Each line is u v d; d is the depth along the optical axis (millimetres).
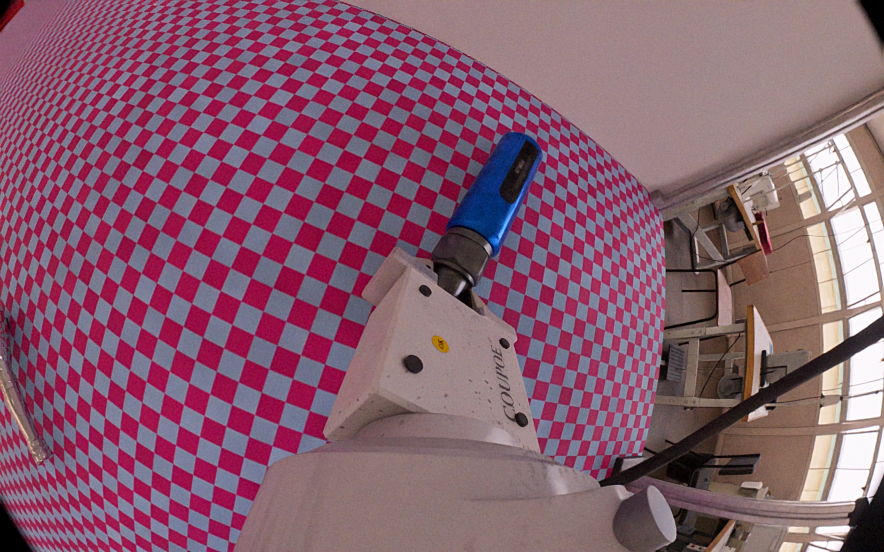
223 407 137
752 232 1215
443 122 248
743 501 91
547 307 243
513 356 131
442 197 229
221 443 130
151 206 142
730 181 257
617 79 245
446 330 112
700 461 1175
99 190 121
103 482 71
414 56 259
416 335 97
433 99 251
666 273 1757
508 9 220
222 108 176
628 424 255
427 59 264
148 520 80
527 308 234
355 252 194
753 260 1100
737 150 227
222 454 128
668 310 1674
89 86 114
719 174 270
